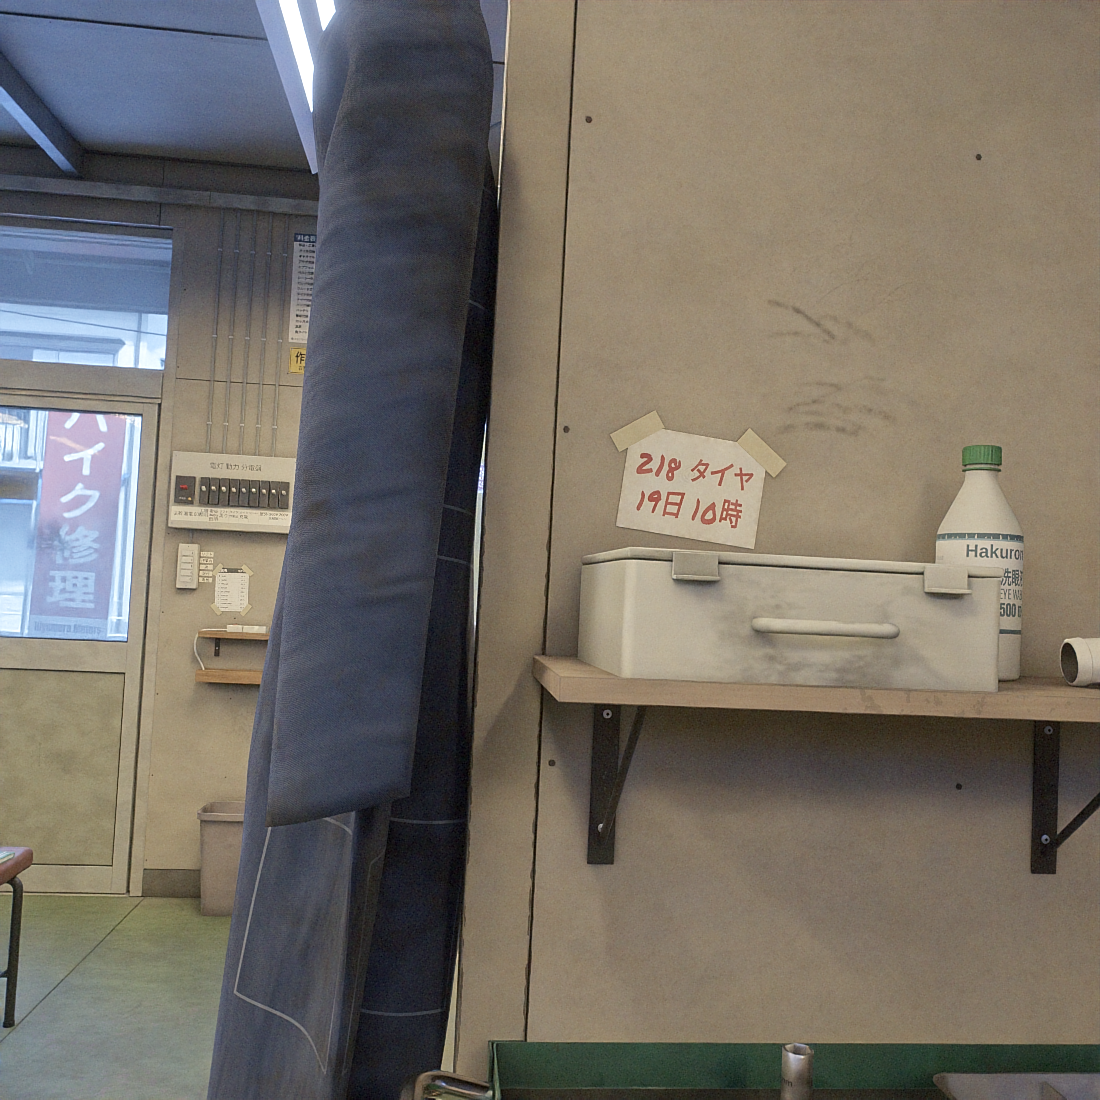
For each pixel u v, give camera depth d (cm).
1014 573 85.5
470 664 98.6
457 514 94.4
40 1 281.8
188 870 374.9
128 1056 248.6
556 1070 85.1
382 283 73.1
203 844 354.9
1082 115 98.8
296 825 91.4
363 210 73.4
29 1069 239.8
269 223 386.5
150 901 368.2
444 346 74.5
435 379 73.8
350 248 73.0
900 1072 88.1
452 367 75.0
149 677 376.7
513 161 92.5
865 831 93.9
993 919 94.8
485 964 89.5
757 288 94.8
